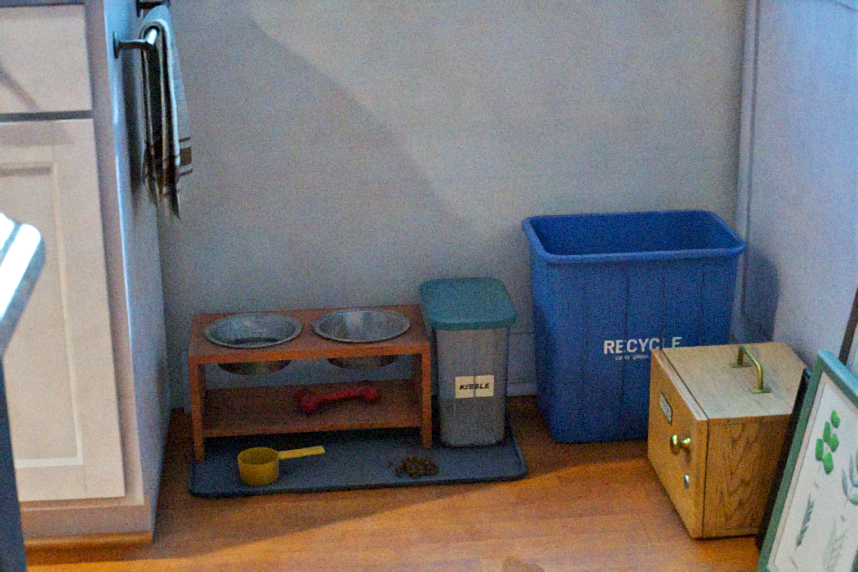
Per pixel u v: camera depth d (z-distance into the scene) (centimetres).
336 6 270.8
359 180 281.0
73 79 207.5
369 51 273.8
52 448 224.5
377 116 277.6
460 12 273.3
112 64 215.2
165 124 231.6
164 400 276.3
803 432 218.3
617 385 269.2
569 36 276.6
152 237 267.3
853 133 229.6
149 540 239.0
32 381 221.0
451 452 269.3
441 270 287.9
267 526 244.5
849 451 203.7
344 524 244.9
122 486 226.7
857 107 227.5
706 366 250.7
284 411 273.6
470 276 288.9
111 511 238.1
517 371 294.3
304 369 289.8
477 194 284.1
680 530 241.0
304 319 277.1
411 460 264.8
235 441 275.0
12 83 206.8
